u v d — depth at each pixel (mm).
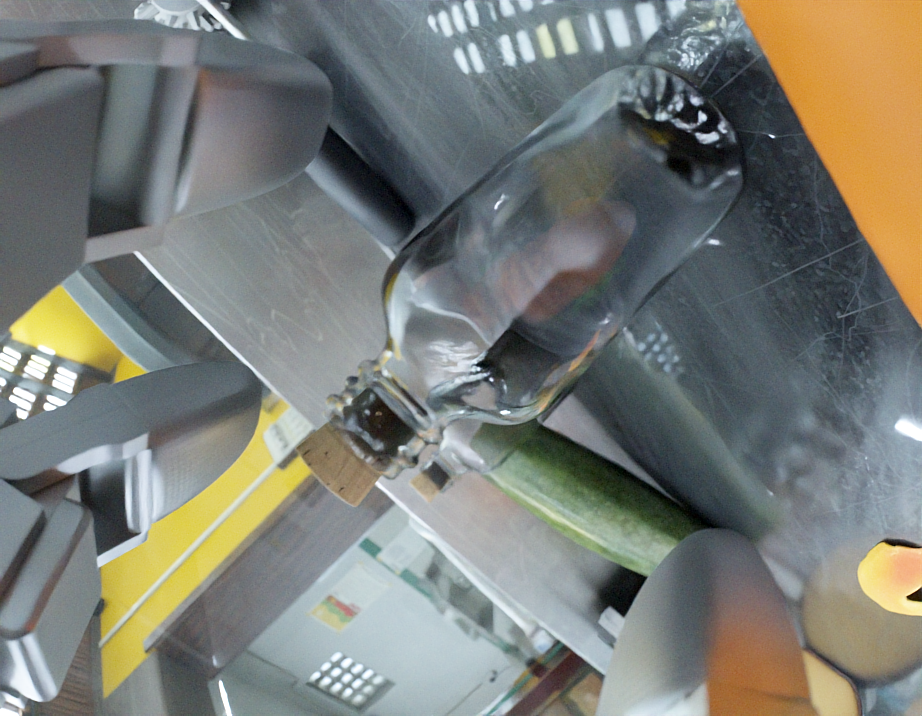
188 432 96
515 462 391
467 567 760
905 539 164
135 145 63
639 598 72
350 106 270
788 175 107
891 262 53
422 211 315
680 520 338
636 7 103
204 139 65
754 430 205
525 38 138
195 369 105
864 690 327
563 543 623
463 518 553
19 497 68
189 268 387
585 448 389
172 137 63
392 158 285
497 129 187
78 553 71
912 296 54
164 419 93
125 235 65
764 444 207
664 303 191
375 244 442
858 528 188
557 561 628
